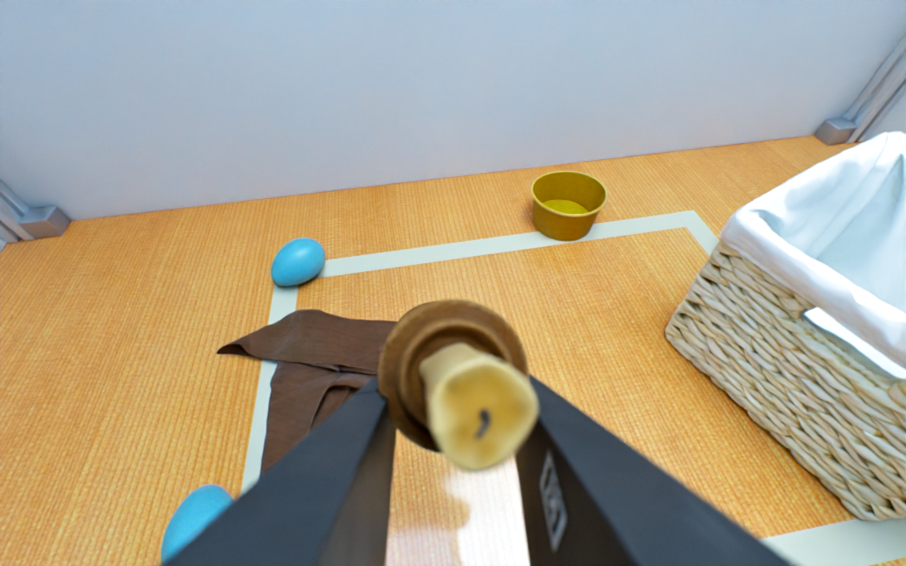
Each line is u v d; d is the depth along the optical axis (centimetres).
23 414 46.3
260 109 59.7
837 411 35.4
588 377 48.0
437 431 5.5
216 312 55.2
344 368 48.0
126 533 38.5
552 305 54.9
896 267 45.8
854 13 63.7
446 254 61.5
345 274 59.2
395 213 67.9
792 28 63.9
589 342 51.1
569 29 58.5
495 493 40.1
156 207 68.9
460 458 5.6
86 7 47.7
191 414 45.9
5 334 53.5
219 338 52.5
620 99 68.1
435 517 38.9
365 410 9.6
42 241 65.0
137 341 52.4
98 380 48.9
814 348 34.5
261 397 47.1
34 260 62.2
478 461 5.6
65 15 48.0
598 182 62.7
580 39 59.8
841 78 72.3
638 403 45.8
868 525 37.8
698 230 63.9
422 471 41.6
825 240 49.3
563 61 61.8
